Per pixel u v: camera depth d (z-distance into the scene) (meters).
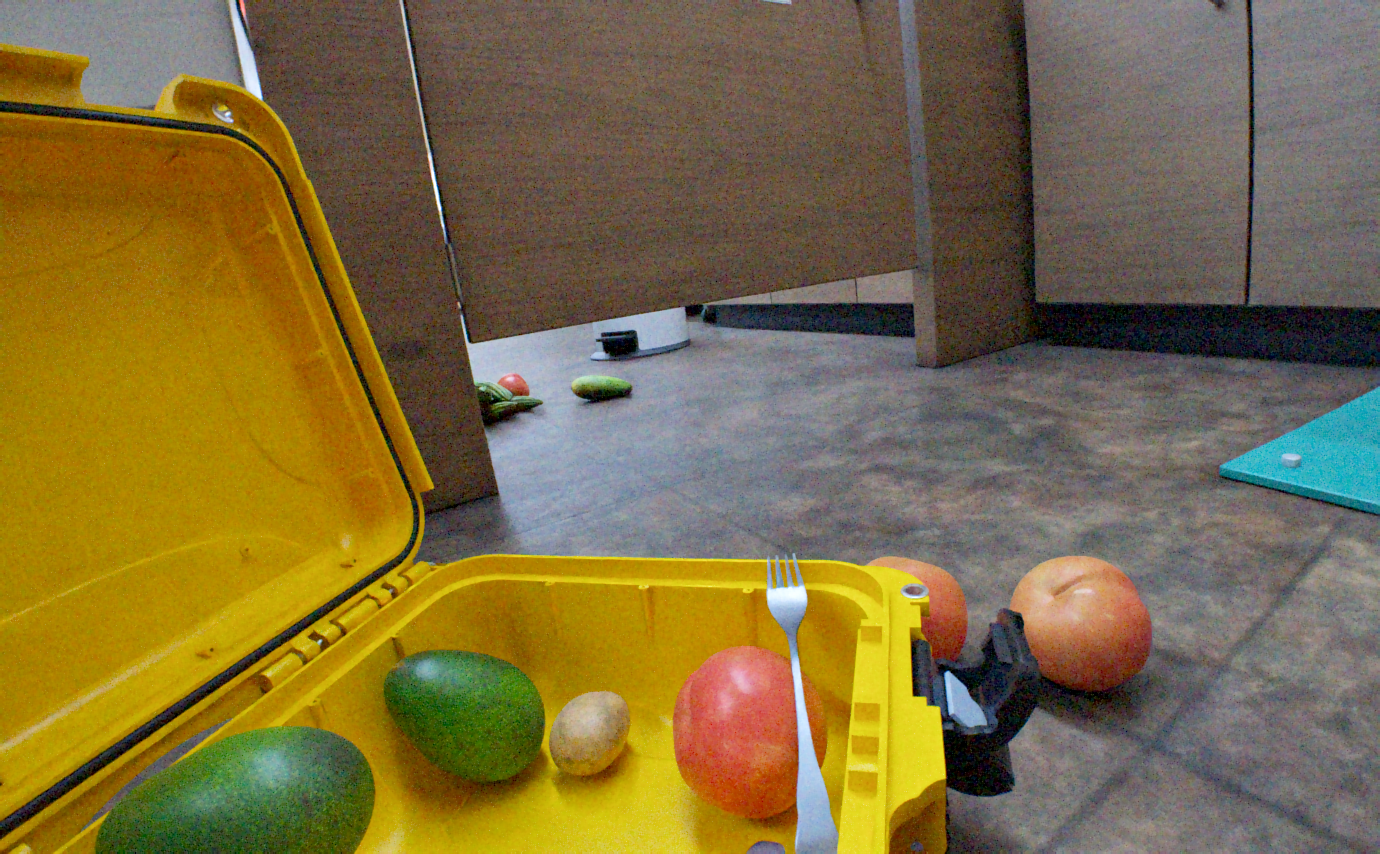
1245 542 0.502
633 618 0.393
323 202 0.740
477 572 0.427
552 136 0.885
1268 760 0.295
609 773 0.358
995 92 1.320
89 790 0.227
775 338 2.147
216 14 0.713
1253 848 0.252
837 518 0.676
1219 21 0.959
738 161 1.044
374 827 0.319
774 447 0.953
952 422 0.955
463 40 0.805
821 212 1.147
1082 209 1.255
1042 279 1.372
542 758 0.376
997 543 0.572
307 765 0.216
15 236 0.285
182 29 0.698
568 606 0.406
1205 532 0.530
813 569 0.360
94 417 0.306
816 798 0.261
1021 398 1.033
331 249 0.401
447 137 0.816
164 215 0.364
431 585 0.407
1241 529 0.523
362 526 0.435
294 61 0.700
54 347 0.295
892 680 0.258
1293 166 0.925
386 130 0.762
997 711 0.240
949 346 1.355
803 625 0.361
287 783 0.207
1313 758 0.289
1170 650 0.393
